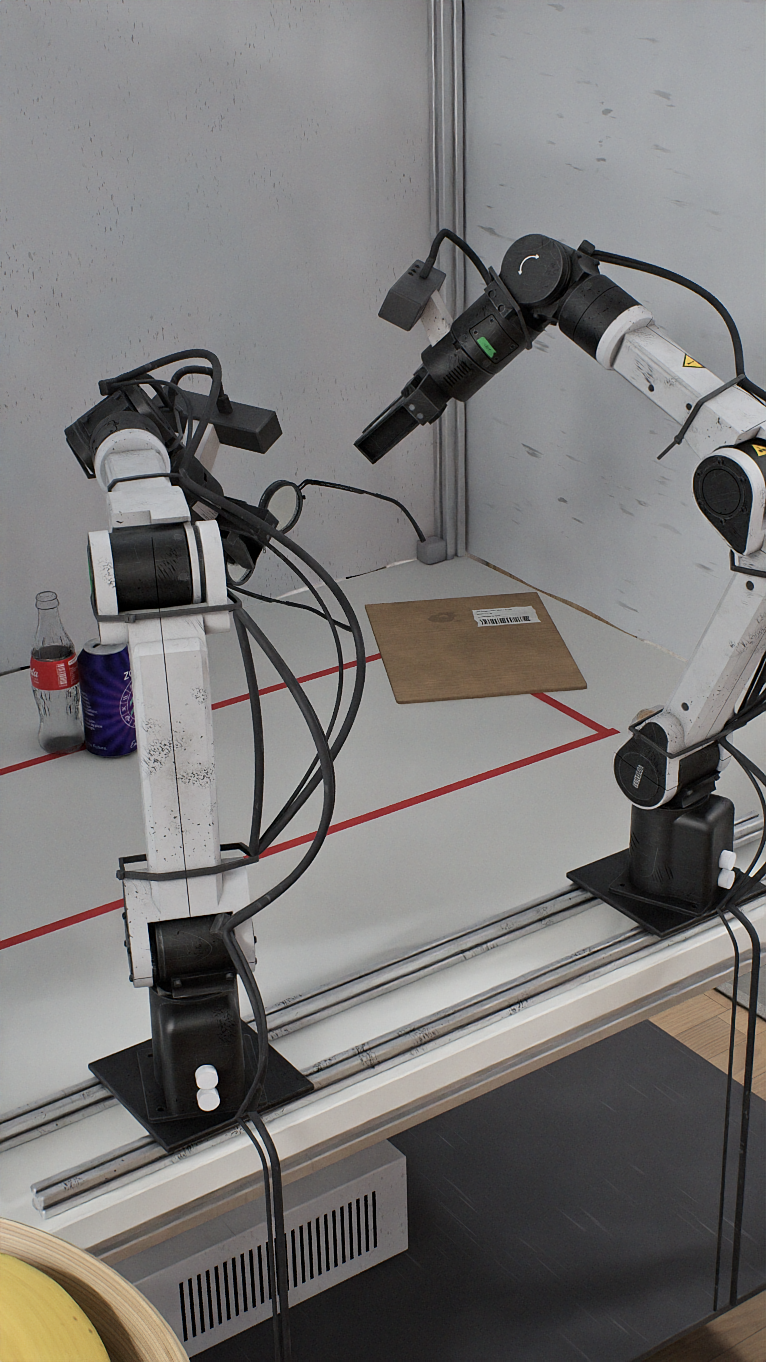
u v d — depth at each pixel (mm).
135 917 1434
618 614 2341
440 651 2287
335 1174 2035
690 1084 2361
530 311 1633
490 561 2544
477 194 2364
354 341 2394
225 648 2320
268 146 2236
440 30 2279
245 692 2209
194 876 1424
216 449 1691
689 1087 2356
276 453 2386
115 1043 1608
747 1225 2133
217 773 2034
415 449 2506
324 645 2321
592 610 2390
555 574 2430
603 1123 2298
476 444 2502
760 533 1529
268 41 2191
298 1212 1993
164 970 1447
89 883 1840
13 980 1695
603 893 1751
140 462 1484
